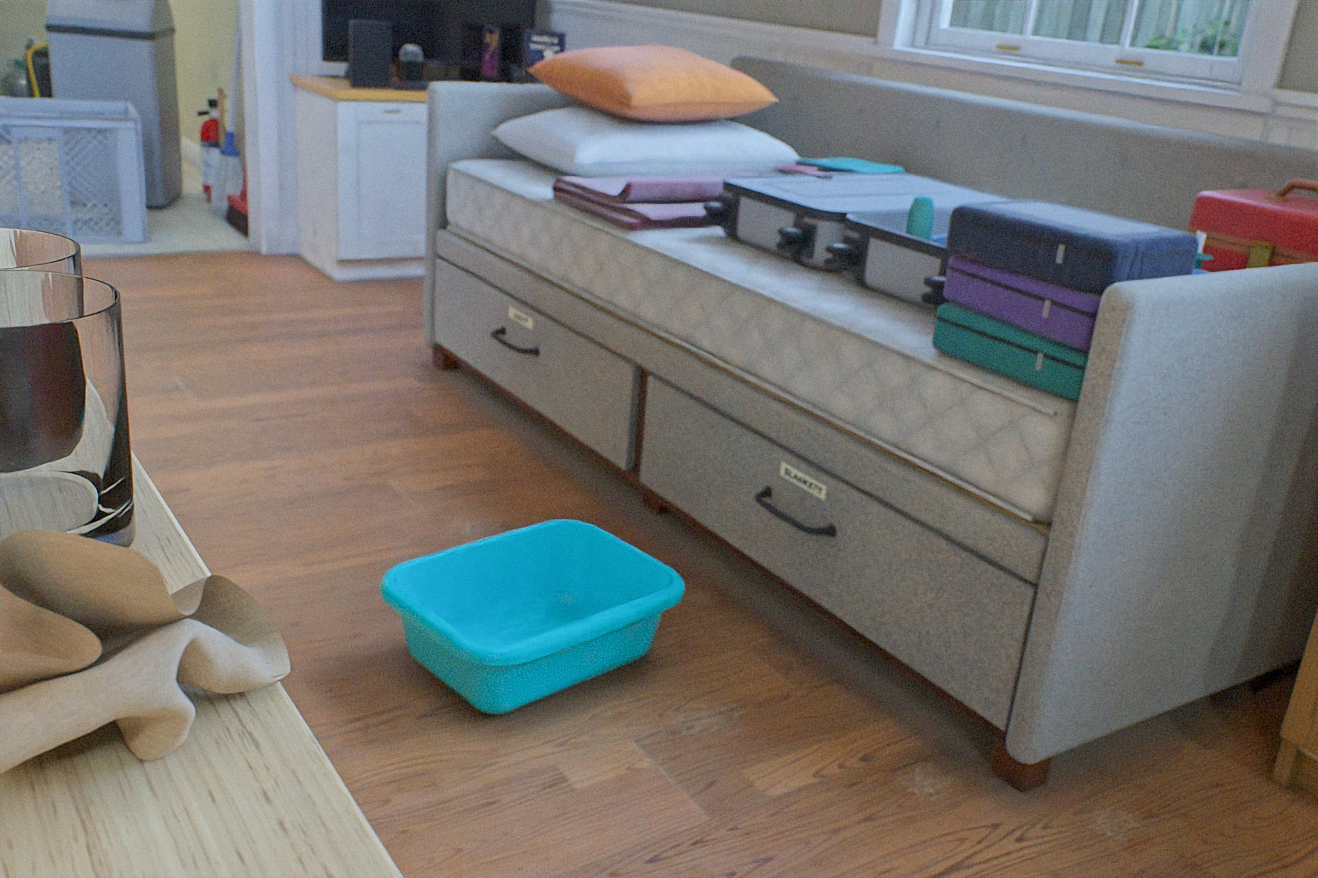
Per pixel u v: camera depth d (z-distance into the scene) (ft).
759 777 5.416
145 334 10.525
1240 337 5.068
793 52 10.728
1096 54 8.473
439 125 9.601
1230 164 7.230
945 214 7.170
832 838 5.074
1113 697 5.510
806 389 6.335
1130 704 5.614
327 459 8.327
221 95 15.430
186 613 1.212
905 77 9.643
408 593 6.017
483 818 5.011
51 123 12.784
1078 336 4.955
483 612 6.355
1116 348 4.681
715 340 6.946
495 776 5.271
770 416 6.546
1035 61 8.843
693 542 7.580
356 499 7.768
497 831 4.944
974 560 5.458
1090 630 5.216
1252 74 7.351
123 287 11.808
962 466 5.505
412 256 13.057
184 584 1.556
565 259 8.259
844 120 9.862
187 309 11.311
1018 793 5.468
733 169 9.484
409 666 6.018
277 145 13.152
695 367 7.077
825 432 6.199
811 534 6.387
